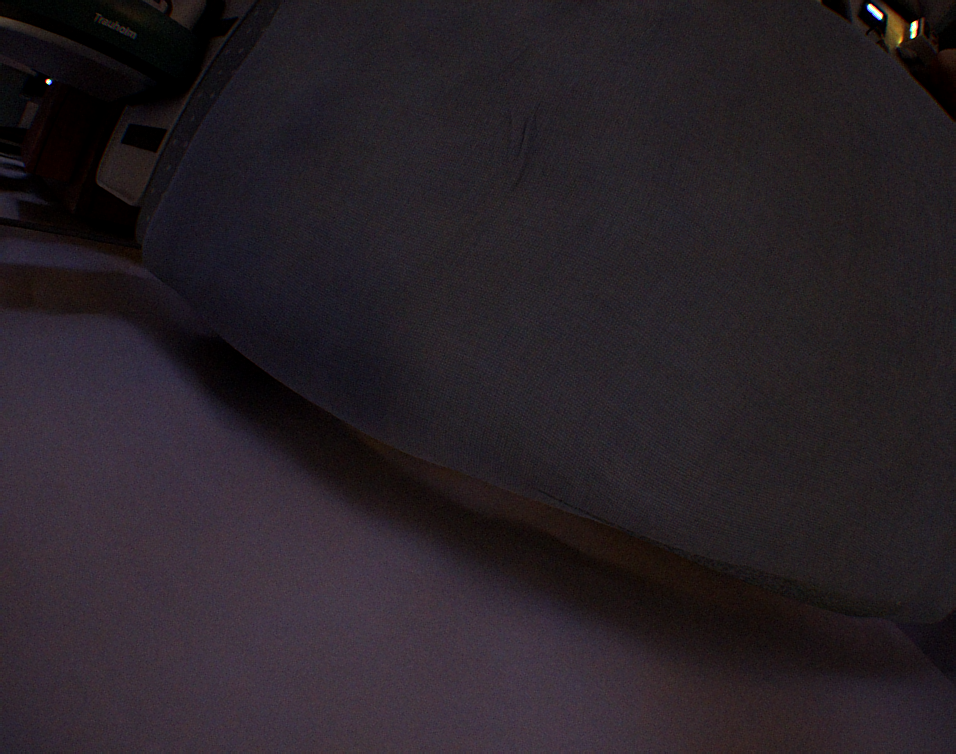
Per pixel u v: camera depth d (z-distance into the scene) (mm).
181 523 100
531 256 138
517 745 75
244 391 218
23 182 305
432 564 155
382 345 148
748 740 77
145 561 76
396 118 147
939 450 94
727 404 125
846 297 110
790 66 105
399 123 147
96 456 95
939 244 90
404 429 154
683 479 128
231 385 215
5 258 133
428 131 144
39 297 140
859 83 94
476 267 142
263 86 163
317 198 156
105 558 66
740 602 215
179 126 182
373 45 148
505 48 135
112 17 96
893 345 104
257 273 160
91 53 99
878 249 103
